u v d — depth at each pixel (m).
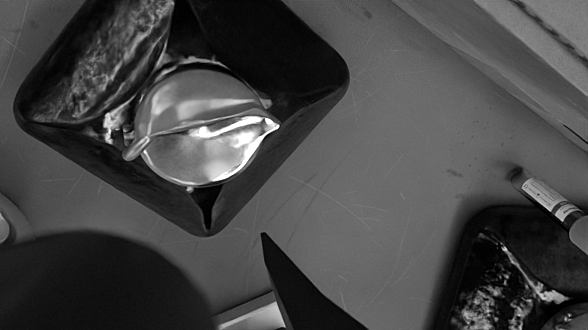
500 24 0.150
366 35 0.297
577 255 0.347
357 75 0.305
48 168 0.289
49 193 0.295
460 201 0.354
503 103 0.332
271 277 0.151
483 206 0.360
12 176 0.287
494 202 0.360
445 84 0.319
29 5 0.257
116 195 0.303
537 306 0.337
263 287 0.348
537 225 0.348
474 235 0.346
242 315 0.339
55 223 0.302
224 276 0.339
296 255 0.344
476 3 0.146
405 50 0.305
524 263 0.336
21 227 0.281
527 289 0.337
